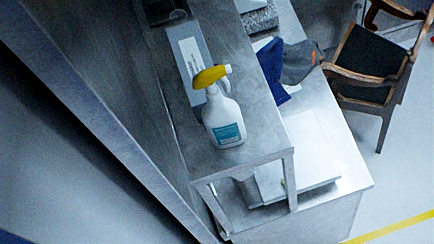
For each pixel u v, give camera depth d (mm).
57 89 575
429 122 2651
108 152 940
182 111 1110
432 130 2633
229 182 1556
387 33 2709
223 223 1383
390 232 2427
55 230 577
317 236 1985
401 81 1882
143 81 1066
